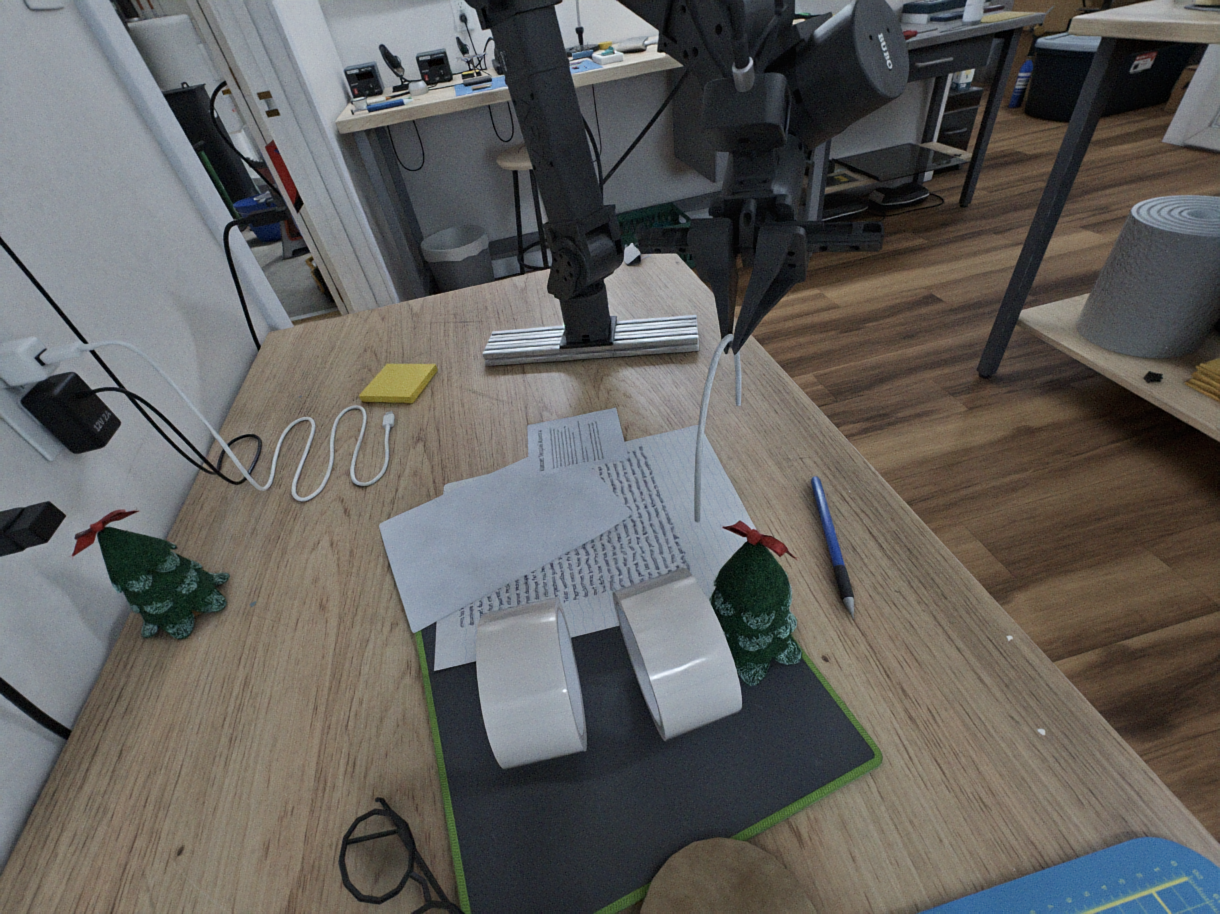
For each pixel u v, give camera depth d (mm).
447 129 2391
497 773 357
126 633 488
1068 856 292
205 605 484
